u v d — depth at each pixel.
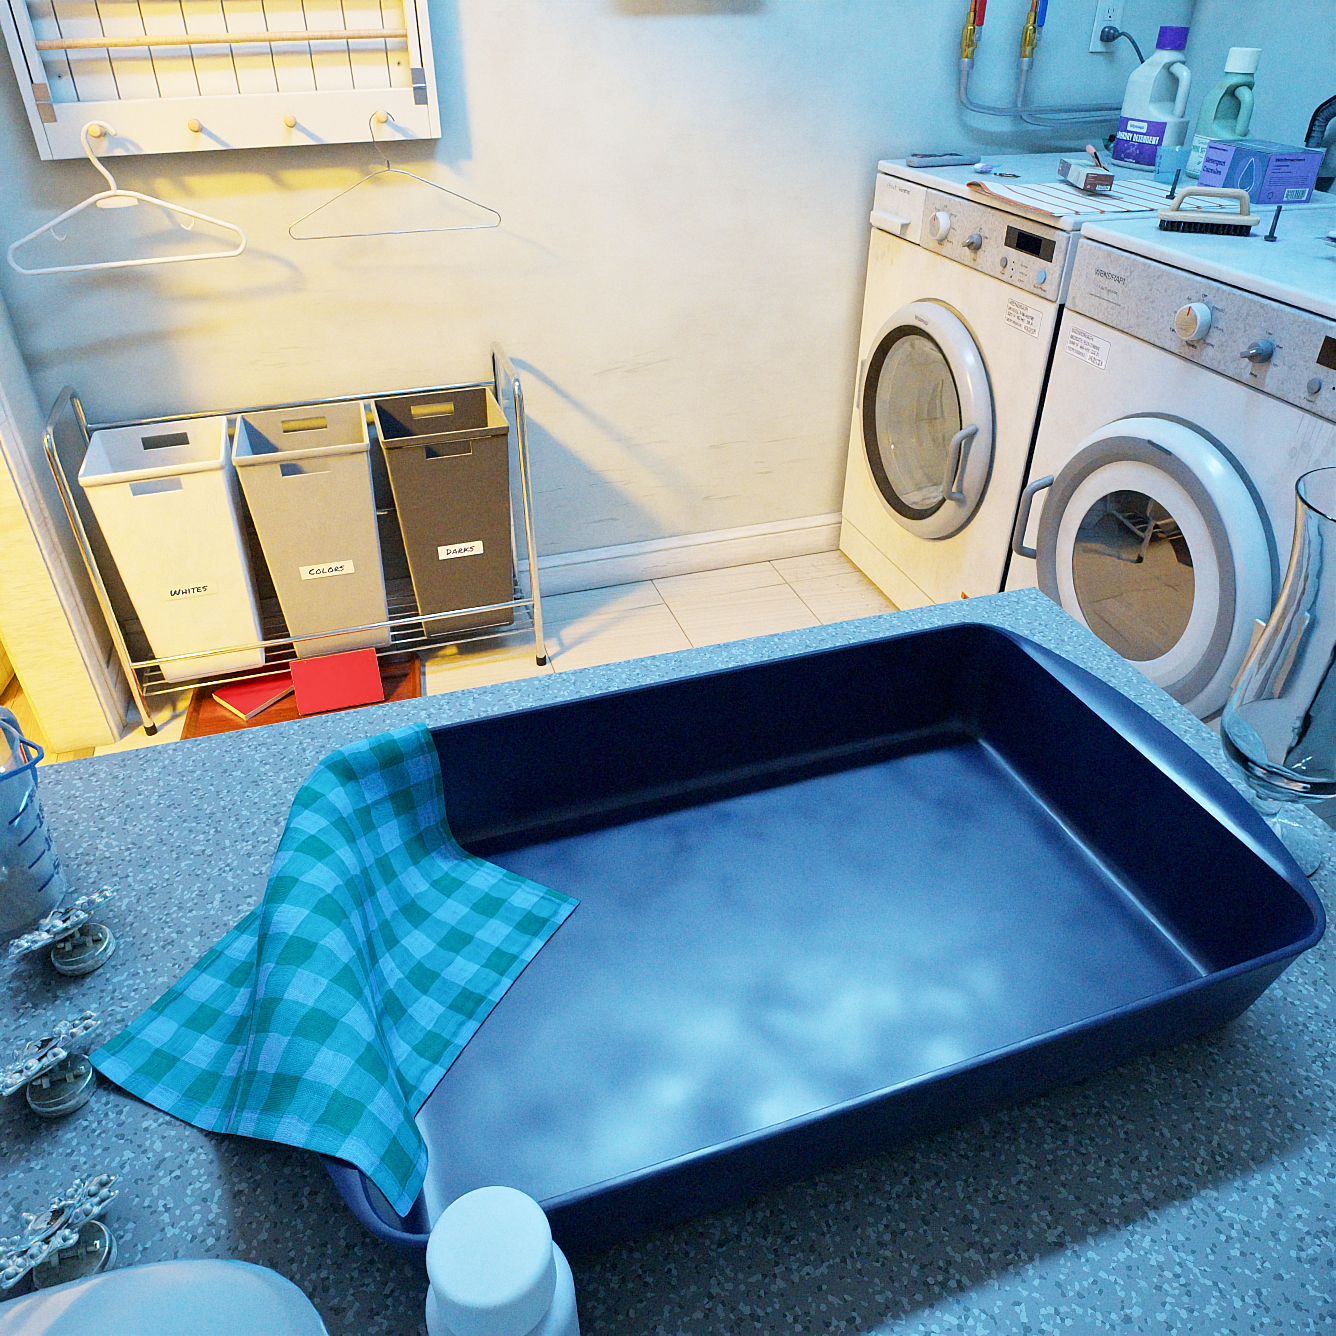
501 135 1.973
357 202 1.959
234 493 2.028
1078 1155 0.407
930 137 2.238
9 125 1.721
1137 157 2.092
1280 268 1.382
